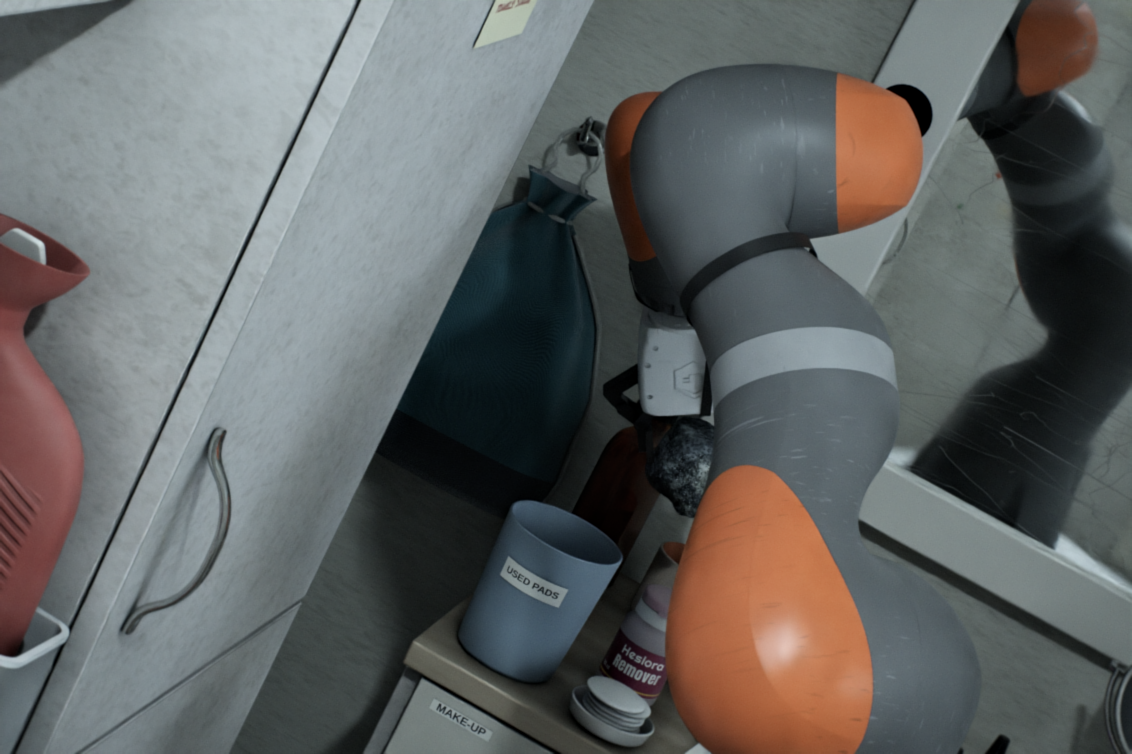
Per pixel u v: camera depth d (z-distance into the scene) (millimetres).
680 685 2067
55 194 1835
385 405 2297
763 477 2111
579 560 2728
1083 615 3012
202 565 1895
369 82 1801
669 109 2268
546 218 3062
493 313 3070
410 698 2789
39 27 1820
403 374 2300
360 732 3285
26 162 1836
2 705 1813
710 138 2246
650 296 2736
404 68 1857
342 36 1776
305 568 2332
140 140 1814
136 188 1819
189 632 2091
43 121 1829
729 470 2142
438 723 2765
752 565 2058
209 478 1930
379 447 3119
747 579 2052
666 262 2261
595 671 2884
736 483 2123
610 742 2737
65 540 1870
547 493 3118
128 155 1817
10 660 1789
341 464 2262
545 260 3066
